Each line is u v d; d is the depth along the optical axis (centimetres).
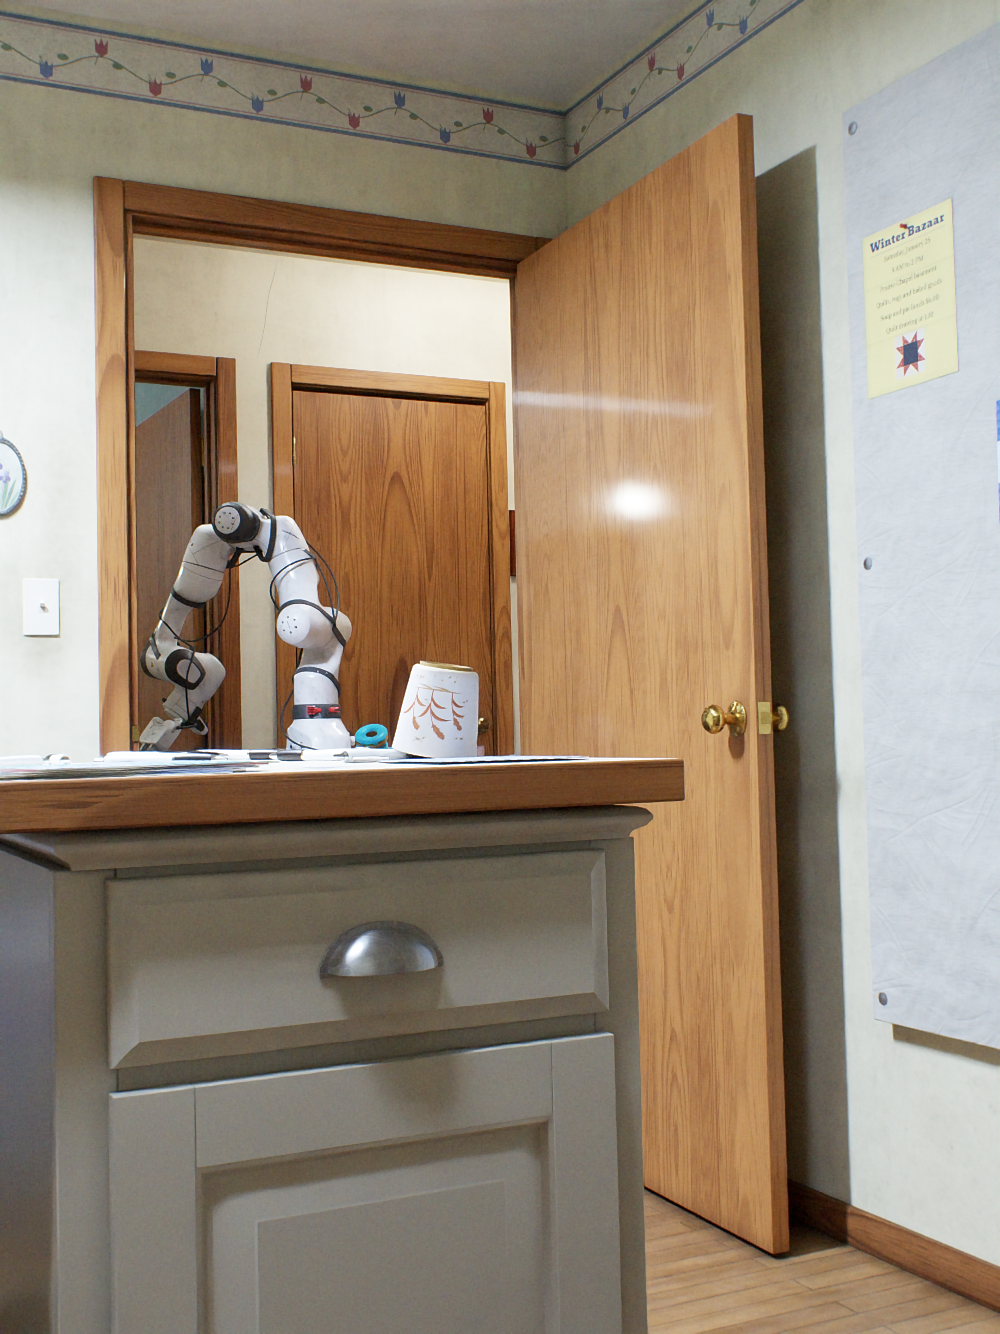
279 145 333.3
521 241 356.9
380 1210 117.5
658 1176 297.8
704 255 281.5
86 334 312.6
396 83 346.5
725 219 275.0
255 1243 113.1
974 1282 241.5
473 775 119.9
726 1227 275.5
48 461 307.9
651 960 300.1
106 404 312.1
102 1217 110.1
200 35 326.3
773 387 290.9
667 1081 294.6
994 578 233.4
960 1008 240.0
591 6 317.3
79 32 315.2
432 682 143.2
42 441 307.5
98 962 110.9
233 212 326.3
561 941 125.5
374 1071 117.8
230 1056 114.9
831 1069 275.3
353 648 480.9
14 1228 126.4
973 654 237.4
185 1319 110.4
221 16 317.9
